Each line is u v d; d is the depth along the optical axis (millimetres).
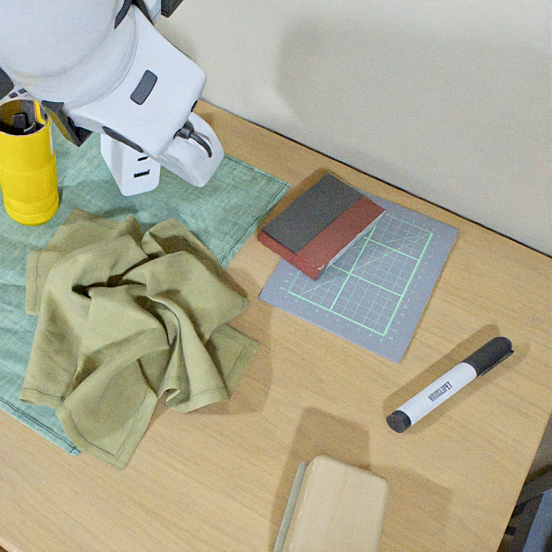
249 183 609
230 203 595
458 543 439
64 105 398
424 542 439
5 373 498
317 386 499
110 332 488
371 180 616
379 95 574
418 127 574
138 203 592
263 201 597
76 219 579
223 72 652
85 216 581
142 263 514
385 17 522
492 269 563
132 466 462
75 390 455
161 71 393
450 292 549
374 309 534
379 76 561
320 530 399
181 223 581
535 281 557
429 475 464
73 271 478
